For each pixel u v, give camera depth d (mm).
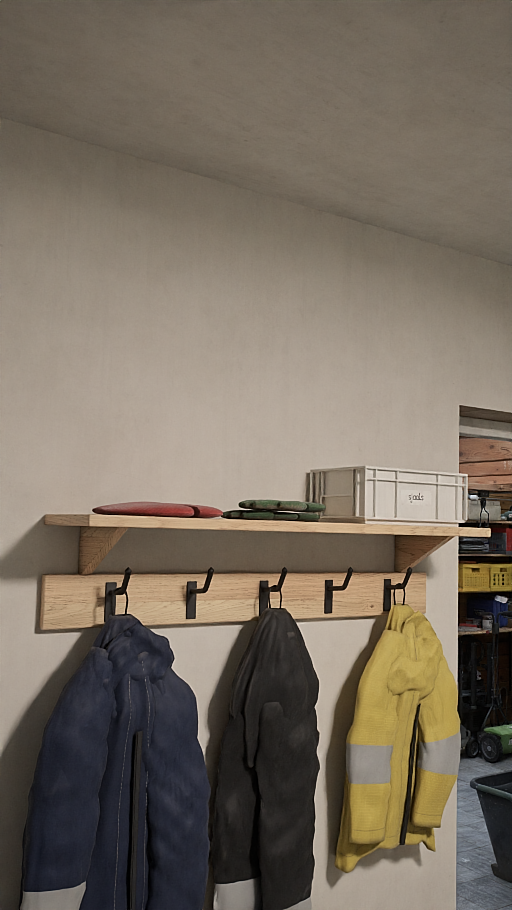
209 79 1397
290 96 1445
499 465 5176
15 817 1489
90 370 1616
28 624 1522
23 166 1567
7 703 1493
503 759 6784
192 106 1488
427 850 2021
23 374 1543
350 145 1622
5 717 1489
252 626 1785
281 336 1871
